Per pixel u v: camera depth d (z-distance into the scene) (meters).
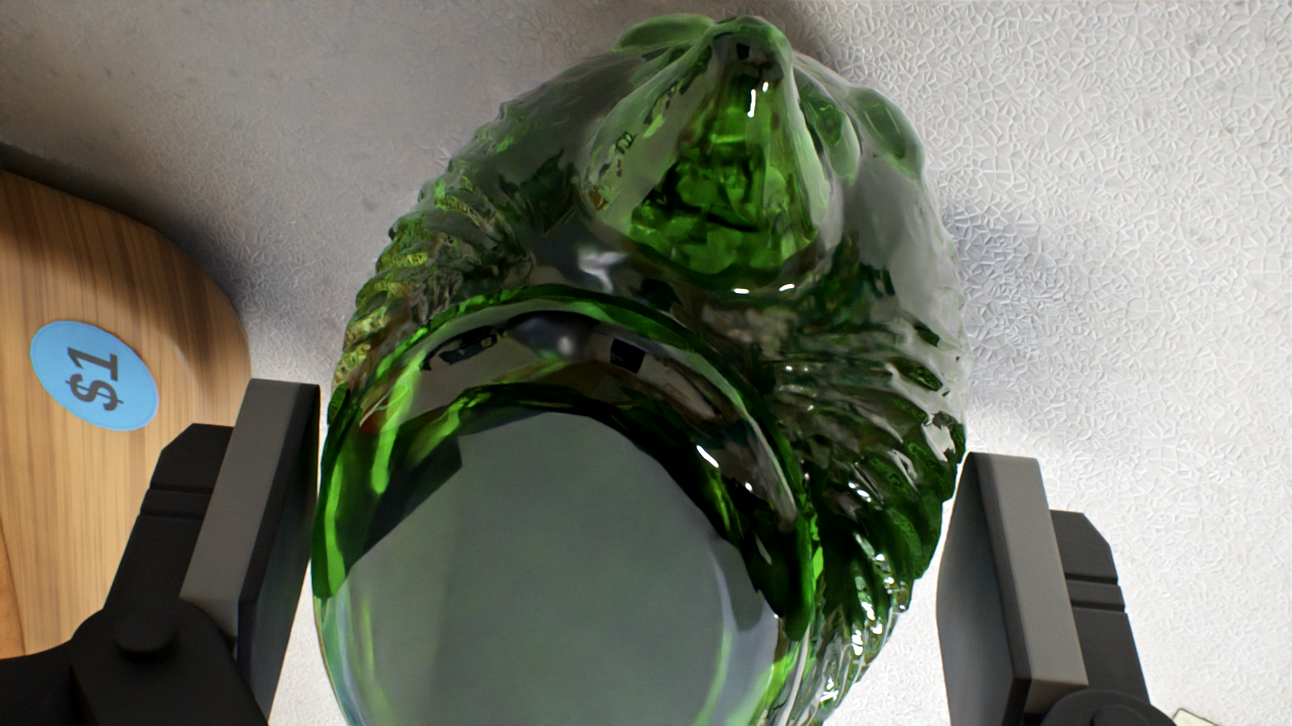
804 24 0.234
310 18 0.256
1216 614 0.267
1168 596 0.267
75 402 0.286
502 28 0.248
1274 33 0.216
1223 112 0.224
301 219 0.277
